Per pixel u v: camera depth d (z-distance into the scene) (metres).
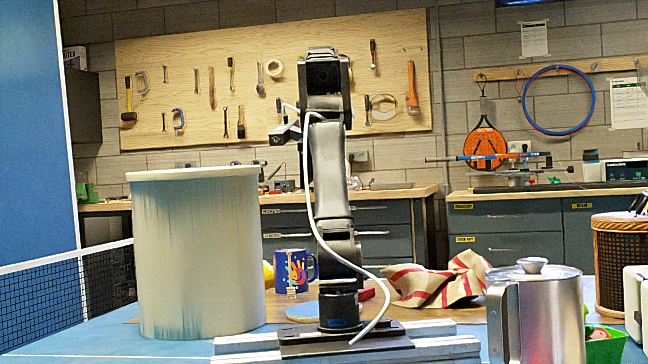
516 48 4.410
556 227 3.841
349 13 4.657
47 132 1.992
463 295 1.436
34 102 1.948
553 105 4.370
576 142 4.346
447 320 1.179
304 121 1.204
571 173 4.360
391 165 4.628
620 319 1.282
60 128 2.051
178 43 4.936
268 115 4.798
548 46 4.364
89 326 1.483
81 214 4.469
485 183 4.488
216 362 1.001
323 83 1.248
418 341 1.054
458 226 3.968
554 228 3.844
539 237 3.865
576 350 0.817
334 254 1.054
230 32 4.841
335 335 1.056
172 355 1.212
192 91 4.925
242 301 1.345
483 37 4.456
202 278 1.308
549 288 0.804
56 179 2.013
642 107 4.247
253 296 1.370
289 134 1.493
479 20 4.458
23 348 1.321
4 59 1.845
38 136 1.952
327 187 1.139
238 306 1.339
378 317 0.992
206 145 4.937
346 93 1.206
